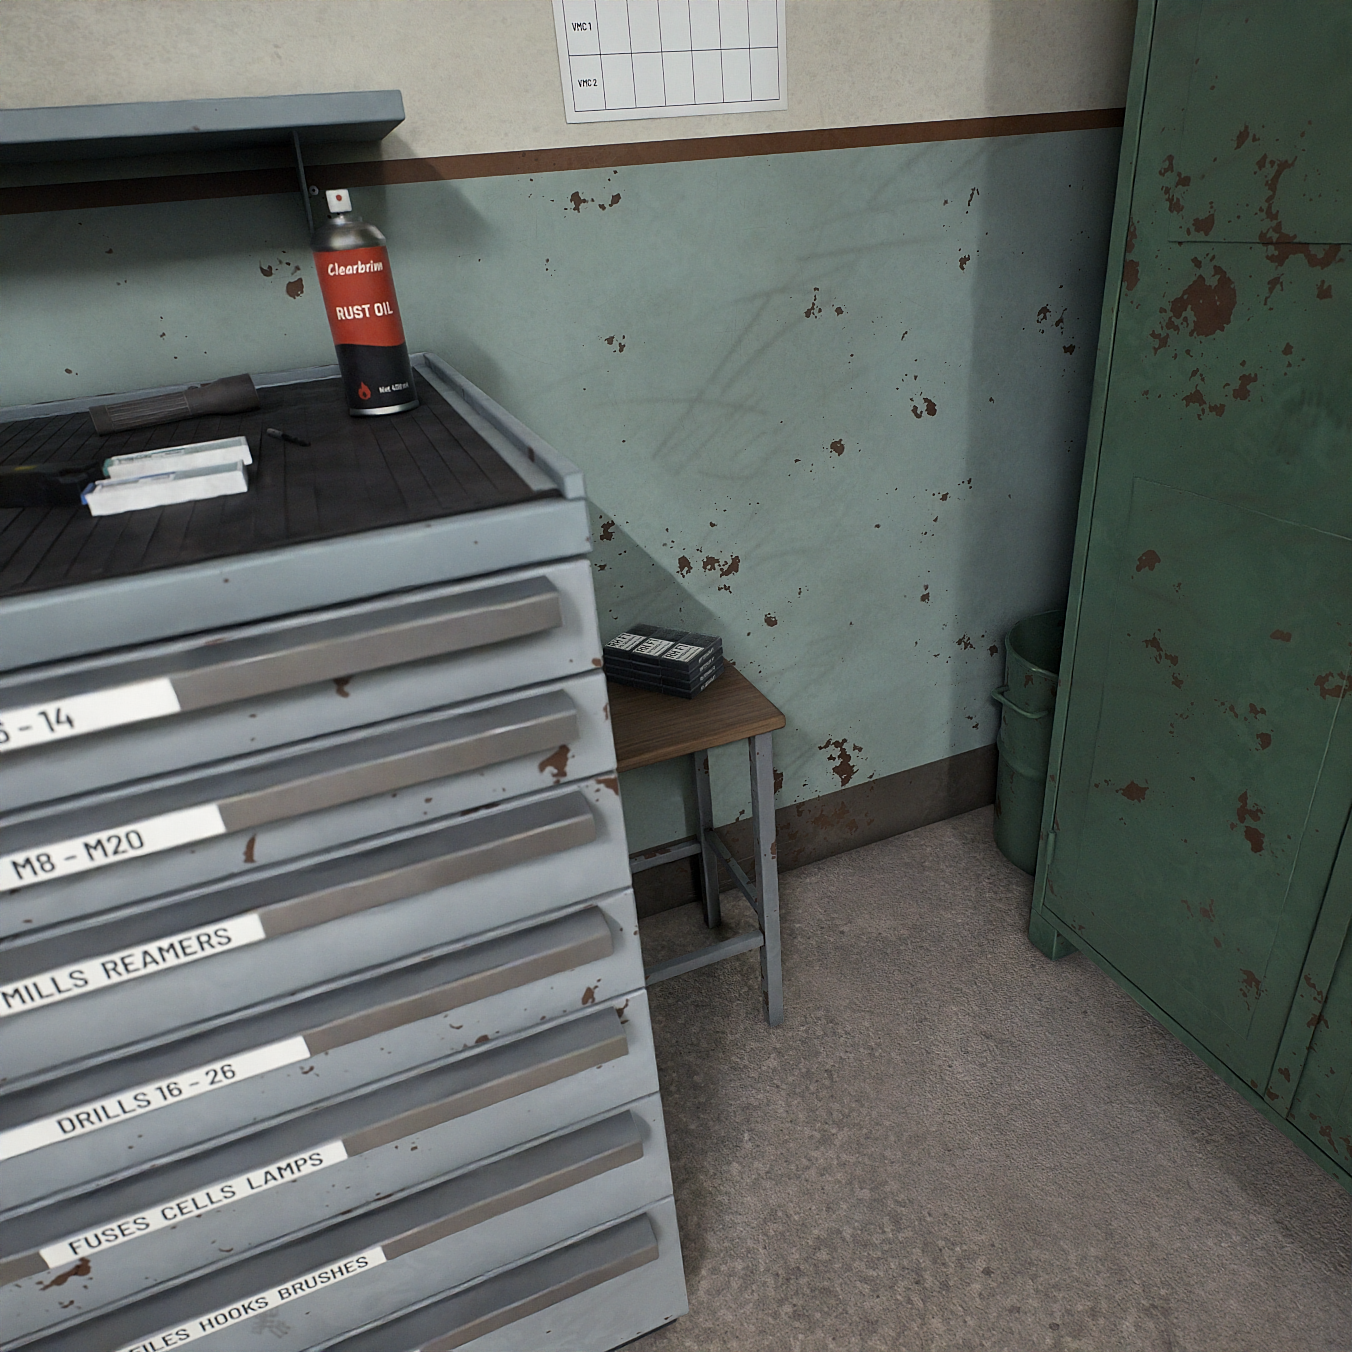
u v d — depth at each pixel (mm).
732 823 1687
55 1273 694
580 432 1298
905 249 1365
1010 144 1358
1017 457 1590
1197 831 1172
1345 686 946
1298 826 1034
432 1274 843
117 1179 680
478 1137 796
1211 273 978
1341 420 888
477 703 634
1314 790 1005
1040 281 1468
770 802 1268
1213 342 994
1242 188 924
